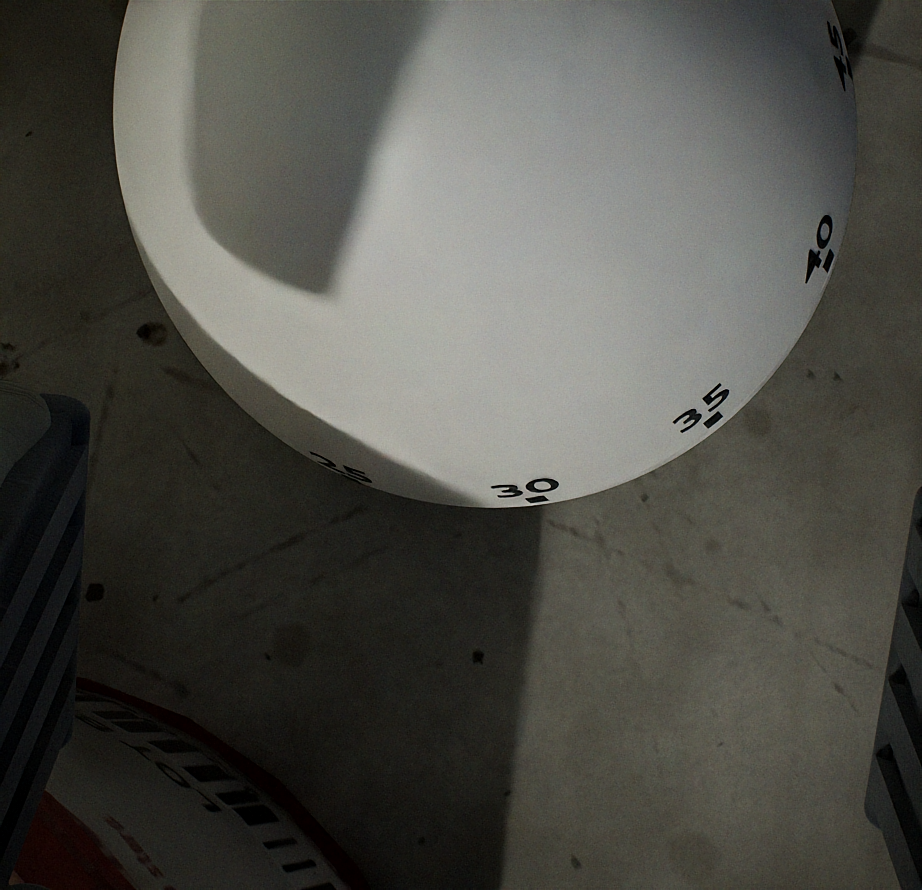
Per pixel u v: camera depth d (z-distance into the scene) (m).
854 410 0.266
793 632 0.265
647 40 0.200
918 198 0.267
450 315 0.204
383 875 0.271
